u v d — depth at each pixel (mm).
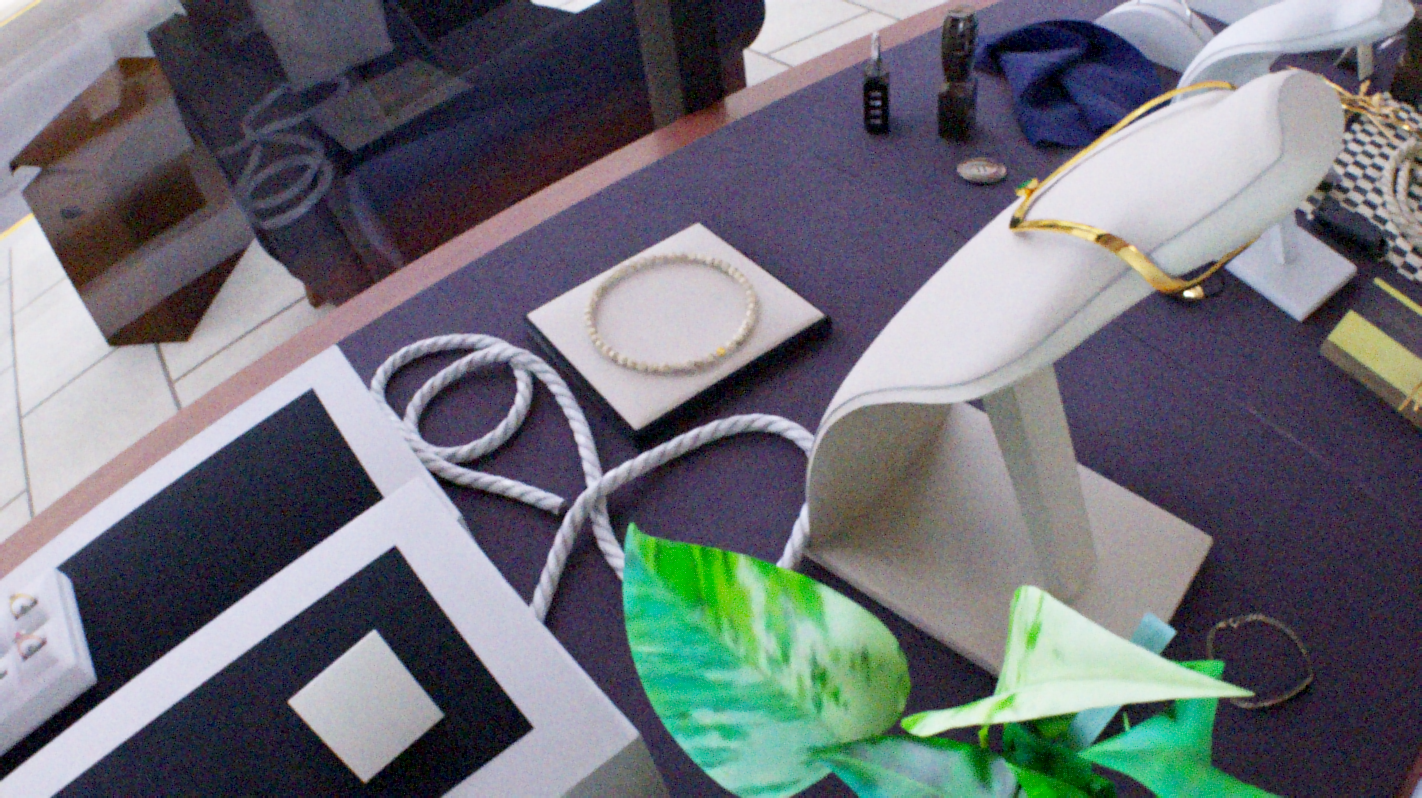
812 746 253
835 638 256
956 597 480
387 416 604
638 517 548
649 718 460
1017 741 219
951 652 470
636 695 470
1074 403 577
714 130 844
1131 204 274
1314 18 470
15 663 412
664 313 644
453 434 607
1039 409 421
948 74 746
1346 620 446
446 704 353
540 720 347
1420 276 631
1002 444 433
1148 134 328
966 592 481
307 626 382
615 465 577
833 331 640
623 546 535
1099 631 174
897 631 482
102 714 352
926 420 532
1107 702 164
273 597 394
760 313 635
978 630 465
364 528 418
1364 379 557
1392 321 577
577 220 758
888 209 730
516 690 357
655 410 583
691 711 254
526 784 329
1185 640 456
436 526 416
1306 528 491
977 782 226
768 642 257
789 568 498
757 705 253
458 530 414
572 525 529
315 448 540
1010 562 490
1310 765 394
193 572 481
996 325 273
